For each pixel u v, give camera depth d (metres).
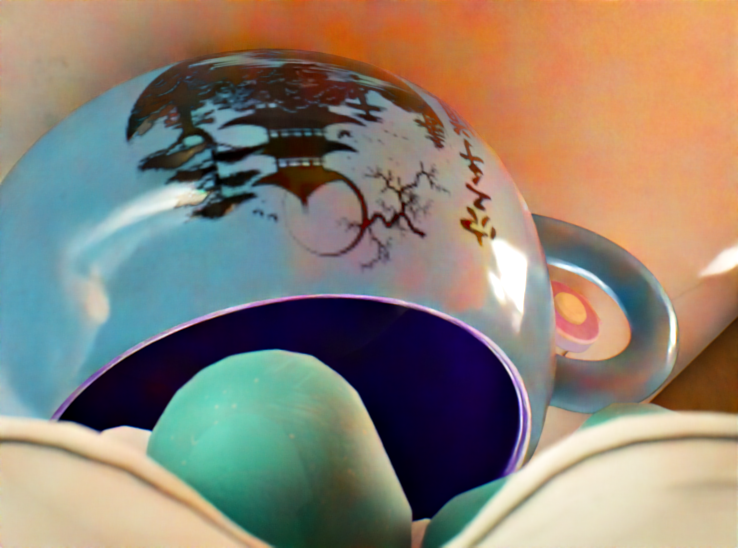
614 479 0.054
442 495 0.254
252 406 0.109
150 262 0.198
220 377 0.113
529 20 0.255
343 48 0.251
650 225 0.298
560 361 0.243
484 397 0.262
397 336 0.285
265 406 0.109
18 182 0.222
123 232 0.201
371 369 0.287
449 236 0.210
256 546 0.058
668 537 0.050
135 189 0.204
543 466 0.058
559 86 0.267
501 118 0.269
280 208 0.201
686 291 0.315
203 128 0.209
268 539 0.105
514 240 0.223
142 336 0.195
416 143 0.217
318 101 0.216
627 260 0.267
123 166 0.208
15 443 0.056
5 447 0.056
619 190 0.289
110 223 0.203
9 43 0.236
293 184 0.203
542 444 0.342
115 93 0.225
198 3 0.238
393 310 0.285
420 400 0.278
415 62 0.256
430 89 0.261
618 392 0.241
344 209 0.203
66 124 0.225
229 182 0.202
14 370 0.205
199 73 0.222
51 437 0.058
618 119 0.276
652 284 0.262
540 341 0.224
